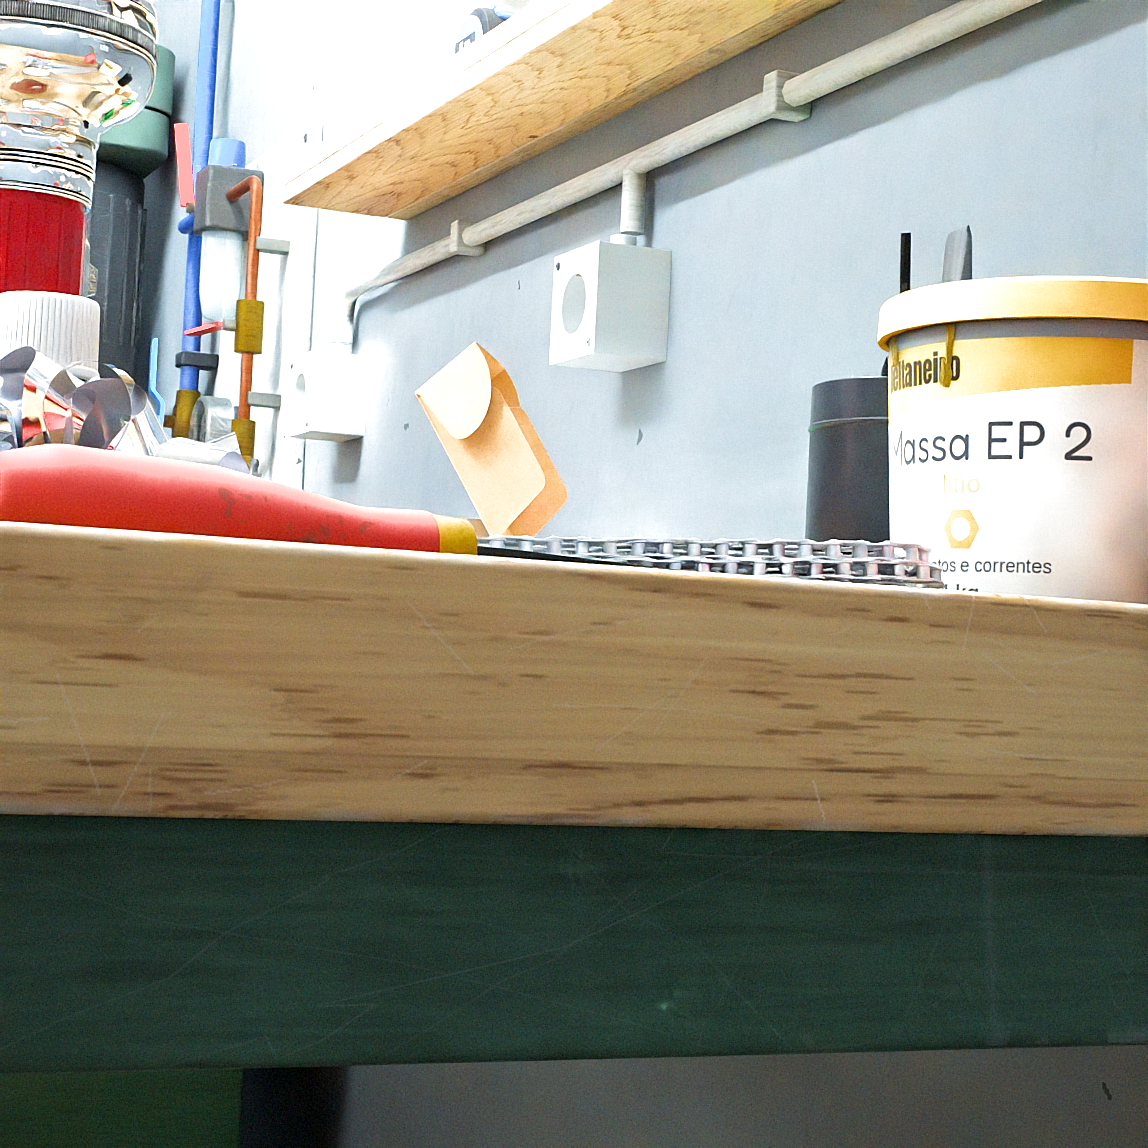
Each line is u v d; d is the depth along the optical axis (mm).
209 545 301
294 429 1973
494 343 1679
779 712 336
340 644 308
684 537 1366
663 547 627
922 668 346
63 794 292
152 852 331
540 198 1562
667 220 1416
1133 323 666
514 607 319
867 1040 380
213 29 2442
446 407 838
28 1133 1740
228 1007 335
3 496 443
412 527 490
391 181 1733
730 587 333
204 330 2177
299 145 2154
